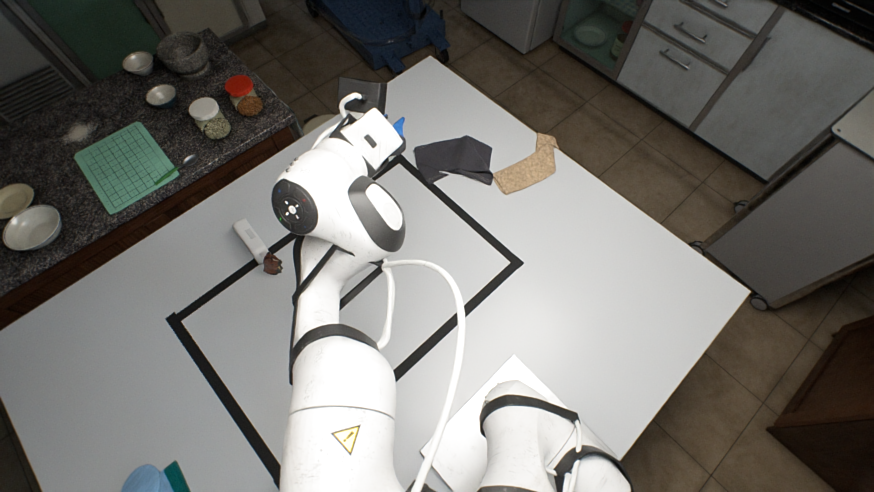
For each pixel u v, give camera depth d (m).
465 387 1.037
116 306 1.133
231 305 1.133
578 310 1.126
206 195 1.432
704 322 1.110
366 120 0.586
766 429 1.716
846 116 1.333
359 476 0.374
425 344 1.085
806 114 1.858
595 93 2.582
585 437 0.641
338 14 2.642
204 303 1.136
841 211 1.426
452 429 0.979
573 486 0.555
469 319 1.115
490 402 0.657
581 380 1.044
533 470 0.549
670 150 2.380
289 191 0.499
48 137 1.369
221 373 1.053
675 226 2.156
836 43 1.635
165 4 2.355
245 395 1.029
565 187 1.306
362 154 0.594
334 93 2.585
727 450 1.688
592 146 2.394
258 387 1.037
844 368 1.593
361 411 0.402
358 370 0.424
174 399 1.025
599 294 1.146
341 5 2.691
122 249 1.350
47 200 1.259
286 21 2.895
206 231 1.237
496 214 1.262
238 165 1.428
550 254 1.201
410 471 0.954
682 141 2.410
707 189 2.259
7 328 1.106
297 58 2.727
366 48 2.500
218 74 1.500
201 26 2.558
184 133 1.376
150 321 1.114
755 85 1.942
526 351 1.076
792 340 1.889
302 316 0.545
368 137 0.593
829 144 1.337
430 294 1.147
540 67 2.686
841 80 1.693
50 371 1.055
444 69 1.544
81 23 2.162
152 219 1.340
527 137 1.397
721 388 1.796
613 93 2.582
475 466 0.944
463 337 0.381
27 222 1.201
